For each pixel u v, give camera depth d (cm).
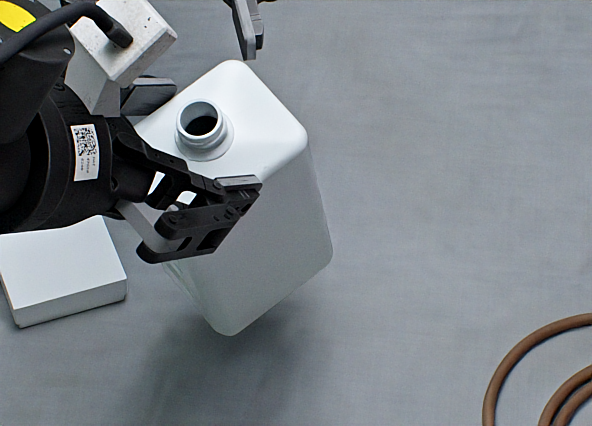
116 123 89.3
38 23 74.3
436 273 120.0
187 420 111.9
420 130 128.3
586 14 136.5
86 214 84.5
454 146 127.4
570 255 121.4
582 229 122.9
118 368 114.3
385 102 129.9
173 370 114.3
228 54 132.5
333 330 116.7
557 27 135.5
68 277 115.6
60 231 118.0
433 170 125.9
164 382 113.7
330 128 128.1
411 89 130.8
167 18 134.7
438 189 124.8
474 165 126.3
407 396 113.6
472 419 112.7
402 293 118.9
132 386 113.4
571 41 134.6
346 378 114.4
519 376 114.9
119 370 114.2
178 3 135.8
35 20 74.5
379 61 132.6
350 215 123.0
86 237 117.7
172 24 134.3
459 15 136.0
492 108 129.9
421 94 130.6
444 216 123.2
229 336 116.2
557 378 114.9
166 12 135.1
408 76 131.7
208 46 133.0
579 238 122.4
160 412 112.3
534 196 124.7
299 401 113.1
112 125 88.7
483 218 123.2
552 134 128.5
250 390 113.5
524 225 123.0
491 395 112.6
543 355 116.0
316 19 135.2
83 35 81.5
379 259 120.6
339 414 112.6
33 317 115.2
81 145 81.9
